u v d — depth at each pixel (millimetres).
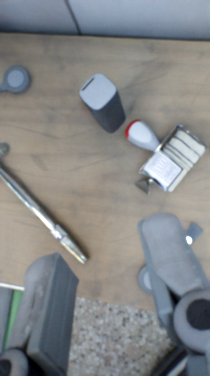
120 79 329
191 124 314
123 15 311
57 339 80
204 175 308
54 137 335
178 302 72
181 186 311
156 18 309
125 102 326
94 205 323
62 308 89
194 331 58
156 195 314
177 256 76
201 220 306
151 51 326
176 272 71
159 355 1023
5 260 334
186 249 78
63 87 338
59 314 85
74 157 330
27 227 333
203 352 56
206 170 308
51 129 337
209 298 62
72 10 314
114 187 321
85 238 322
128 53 329
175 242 80
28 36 349
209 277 301
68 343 83
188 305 62
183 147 293
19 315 83
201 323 58
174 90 319
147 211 315
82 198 326
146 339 1033
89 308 1070
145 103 323
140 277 301
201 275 71
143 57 327
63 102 337
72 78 337
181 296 67
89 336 1063
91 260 320
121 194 320
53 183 332
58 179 331
